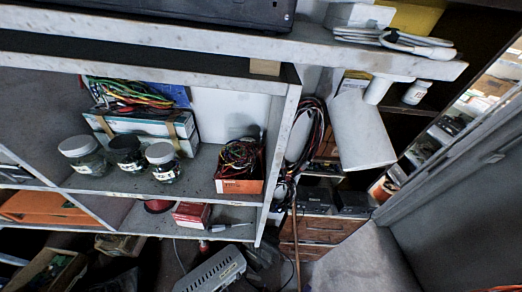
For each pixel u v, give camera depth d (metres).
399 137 0.783
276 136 0.275
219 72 0.204
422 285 1.591
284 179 0.591
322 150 0.799
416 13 0.641
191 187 0.417
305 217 0.972
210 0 0.131
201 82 0.203
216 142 0.548
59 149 0.343
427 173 1.480
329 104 0.256
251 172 0.445
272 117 0.370
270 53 0.152
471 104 1.670
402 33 0.147
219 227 0.589
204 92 0.429
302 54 0.151
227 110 0.464
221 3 0.132
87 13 0.140
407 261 1.765
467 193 1.322
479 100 1.612
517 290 0.789
